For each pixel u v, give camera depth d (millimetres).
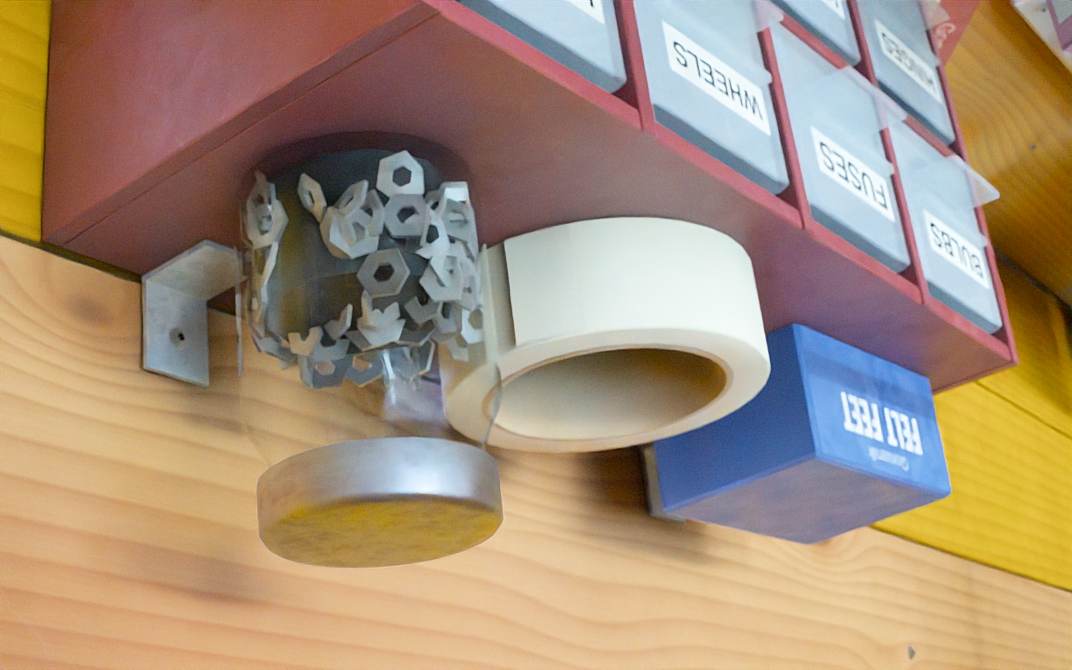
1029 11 845
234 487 470
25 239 437
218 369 481
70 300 441
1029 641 970
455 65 382
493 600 552
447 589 534
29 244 440
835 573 773
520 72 389
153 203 426
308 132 403
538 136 419
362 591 500
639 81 428
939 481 600
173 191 421
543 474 601
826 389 555
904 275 561
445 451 376
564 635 578
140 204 425
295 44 381
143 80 422
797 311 547
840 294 538
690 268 466
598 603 602
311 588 482
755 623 693
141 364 456
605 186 448
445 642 524
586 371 544
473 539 404
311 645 474
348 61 375
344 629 488
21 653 388
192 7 415
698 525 681
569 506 608
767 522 606
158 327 461
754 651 685
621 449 652
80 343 439
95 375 440
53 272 439
